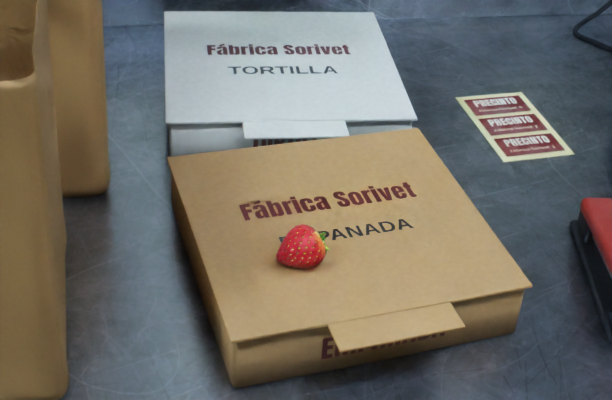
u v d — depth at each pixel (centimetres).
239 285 77.0
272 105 100.4
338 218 85.8
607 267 88.7
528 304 87.3
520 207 99.6
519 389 78.4
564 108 117.7
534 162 107.0
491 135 110.5
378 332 74.5
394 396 76.3
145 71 114.2
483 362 80.6
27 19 76.3
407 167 93.6
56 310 67.6
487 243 85.1
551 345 83.1
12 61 77.6
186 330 79.8
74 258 85.5
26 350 68.3
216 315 77.6
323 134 97.0
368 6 131.1
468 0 134.8
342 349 72.5
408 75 120.3
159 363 76.3
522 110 115.8
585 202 94.5
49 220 64.1
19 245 63.6
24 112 58.8
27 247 63.8
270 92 102.5
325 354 76.6
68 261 85.1
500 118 113.7
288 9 128.1
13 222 62.7
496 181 103.1
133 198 93.7
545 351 82.4
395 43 127.1
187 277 85.2
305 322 74.4
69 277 83.4
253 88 102.8
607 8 141.7
